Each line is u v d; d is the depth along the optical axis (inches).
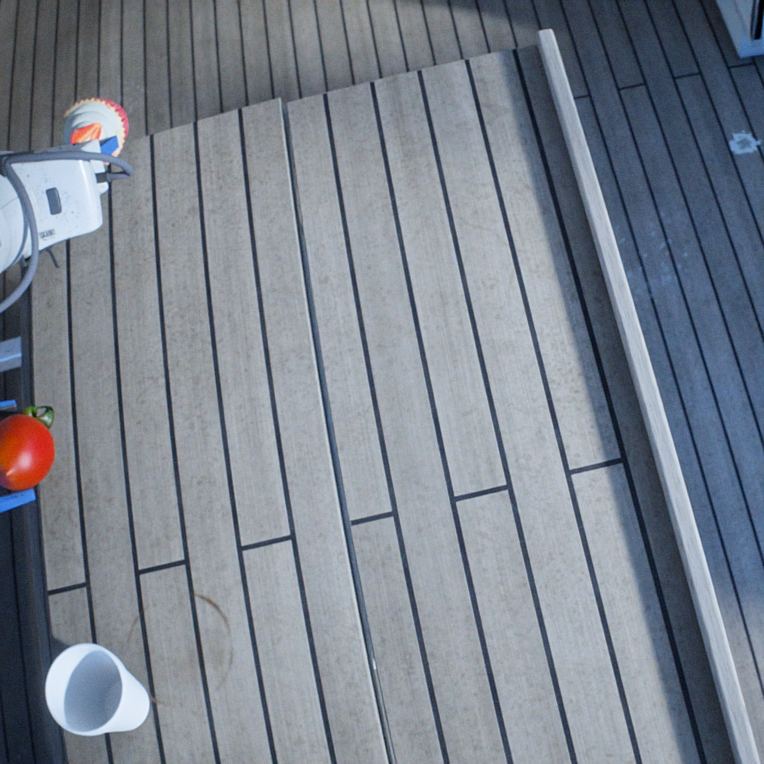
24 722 67.85
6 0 90.10
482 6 85.45
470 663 39.01
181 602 40.17
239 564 40.58
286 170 46.34
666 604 39.48
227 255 45.07
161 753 38.27
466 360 42.95
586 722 38.16
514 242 44.63
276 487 41.53
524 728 38.17
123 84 85.19
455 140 46.45
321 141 46.76
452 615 39.62
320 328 43.68
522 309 43.59
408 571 40.23
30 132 84.27
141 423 42.71
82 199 32.83
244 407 42.70
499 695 38.59
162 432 42.53
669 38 83.42
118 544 41.05
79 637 39.86
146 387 43.23
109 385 43.36
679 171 79.19
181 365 43.47
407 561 40.35
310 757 38.06
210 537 40.98
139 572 40.64
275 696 38.85
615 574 39.92
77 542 41.16
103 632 39.90
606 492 40.96
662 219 77.90
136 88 84.92
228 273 44.78
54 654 39.67
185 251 45.27
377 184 45.86
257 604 40.03
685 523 39.55
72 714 36.49
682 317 75.27
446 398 42.45
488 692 38.64
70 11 88.75
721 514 70.57
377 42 84.77
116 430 42.67
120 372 43.53
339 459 41.78
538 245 44.54
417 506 41.05
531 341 43.12
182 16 87.31
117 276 45.08
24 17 89.06
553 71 46.46
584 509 40.78
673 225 77.70
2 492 73.50
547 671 38.82
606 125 80.84
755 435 72.22
